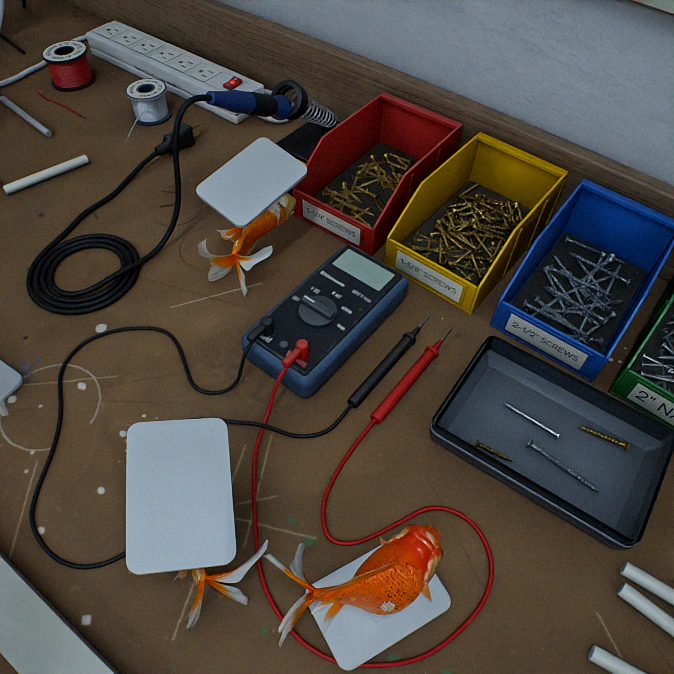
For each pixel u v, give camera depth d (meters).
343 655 0.359
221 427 0.350
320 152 0.593
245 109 0.539
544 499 0.409
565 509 0.403
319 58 0.678
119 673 0.350
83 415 0.465
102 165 0.667
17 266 0.565
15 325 0.520
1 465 0.436
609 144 0.558
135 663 0.357
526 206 0.615
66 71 0.747
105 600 0.380
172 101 0.753
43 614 0.356
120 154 0.680
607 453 0.451
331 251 0.587
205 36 0.779
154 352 0.505
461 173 0.612
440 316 0.538
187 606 0.379
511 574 0.397
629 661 0.363
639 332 0.533
